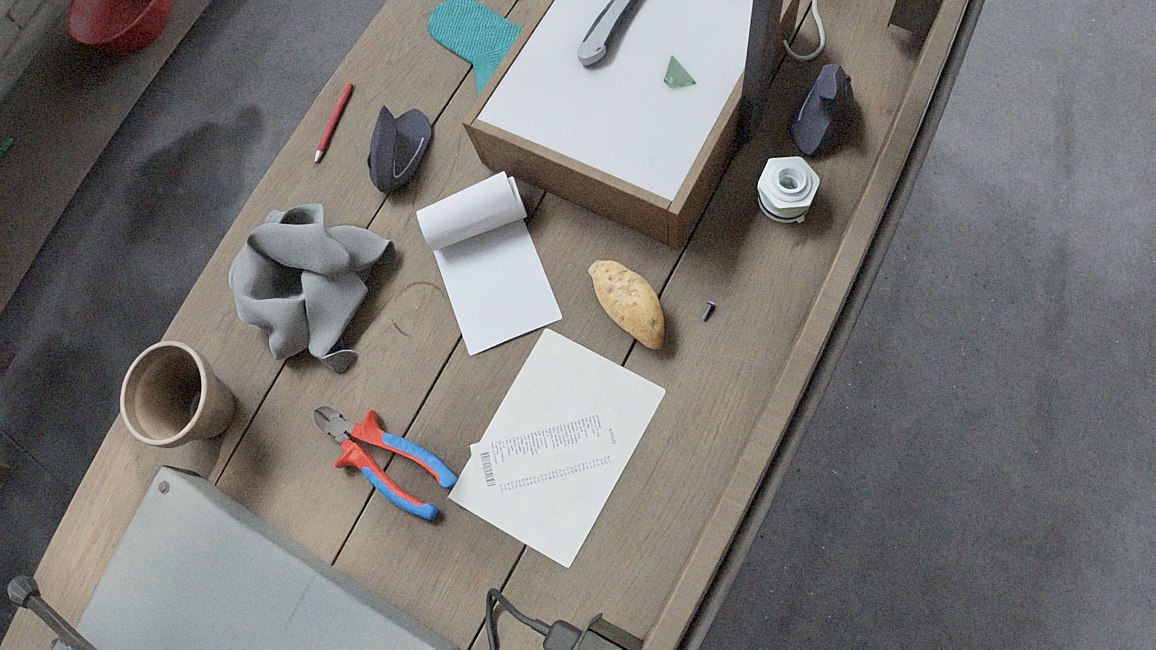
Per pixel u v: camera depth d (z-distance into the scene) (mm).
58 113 1993
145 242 1959
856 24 910
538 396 823
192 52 2132
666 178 778
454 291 869
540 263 866
